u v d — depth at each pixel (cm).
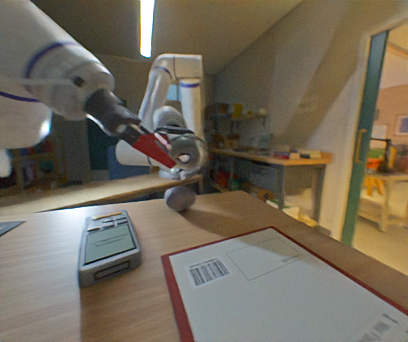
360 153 157.3
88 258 20.8
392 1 131.7
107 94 24.0
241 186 270.6
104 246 23.1
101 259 20.7
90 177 388.0
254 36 274.8
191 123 107.6
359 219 230.4
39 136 31.2
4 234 29.0
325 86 181.5
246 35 272.7
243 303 17.3
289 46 223.4
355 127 157.5
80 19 244.8
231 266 22.3
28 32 18.7
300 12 206.7
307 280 20.4
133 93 379.6
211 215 38.2
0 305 16.9
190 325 15.2
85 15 236.5
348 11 159.4
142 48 315.1
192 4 212.7
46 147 273.5
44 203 72.8
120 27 260.4
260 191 221.1
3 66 19.4
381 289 19.8
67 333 14.6
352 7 156.4
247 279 20.3
